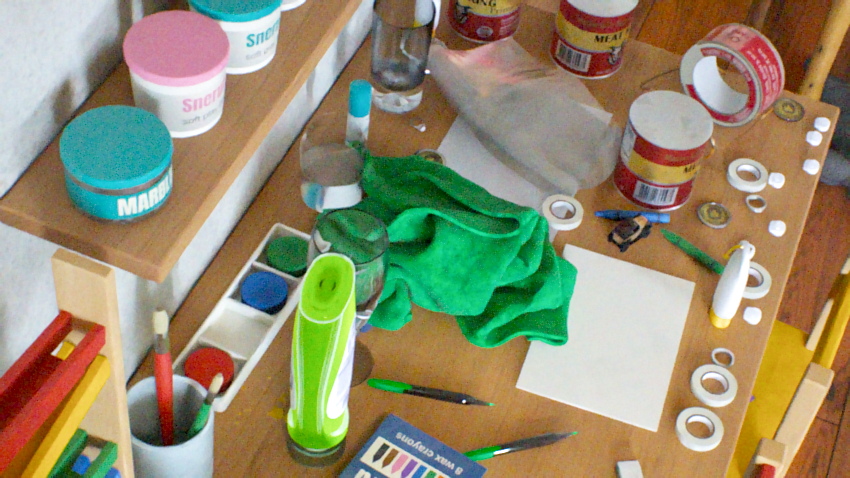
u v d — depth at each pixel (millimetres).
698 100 1771
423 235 1516
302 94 1656
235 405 1429
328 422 1323
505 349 1510
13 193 1059
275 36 1166
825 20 2705
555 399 1473
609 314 1554
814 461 2322
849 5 2652
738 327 1563
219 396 1430
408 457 1385
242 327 1489
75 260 985
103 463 1108
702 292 1591
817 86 2804
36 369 997
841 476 2308
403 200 1569
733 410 1489
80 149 1029
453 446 1424
